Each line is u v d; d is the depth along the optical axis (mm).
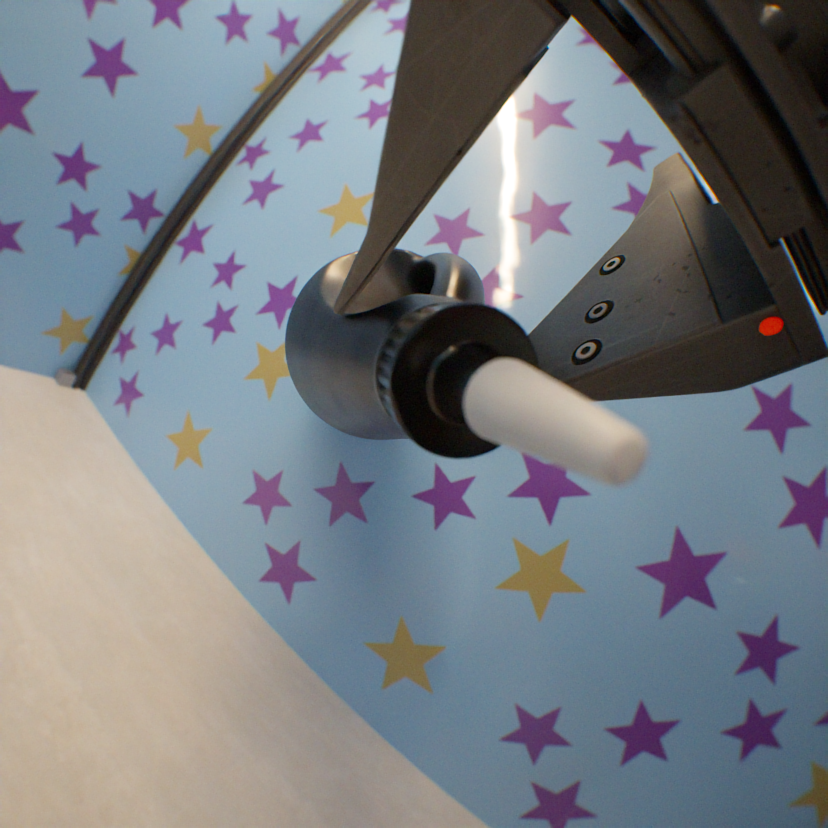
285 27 389
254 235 406
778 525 203
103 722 162
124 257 432
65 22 239
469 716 254
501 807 230
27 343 392
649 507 239
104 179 359
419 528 293
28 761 122
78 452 356
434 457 299
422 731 263
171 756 169
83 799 123
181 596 287
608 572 241
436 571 283
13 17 208
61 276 384
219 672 244
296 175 401
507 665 253
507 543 269
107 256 414
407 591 288
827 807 144
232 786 173
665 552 230
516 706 244
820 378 204
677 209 87
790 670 181
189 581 309
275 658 290
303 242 380
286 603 321
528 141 313
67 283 394
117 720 168
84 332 445
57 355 431
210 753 184
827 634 175
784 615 190
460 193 328
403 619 285
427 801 230
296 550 326
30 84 252
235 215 423
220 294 408
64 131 300
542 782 225
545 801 221
